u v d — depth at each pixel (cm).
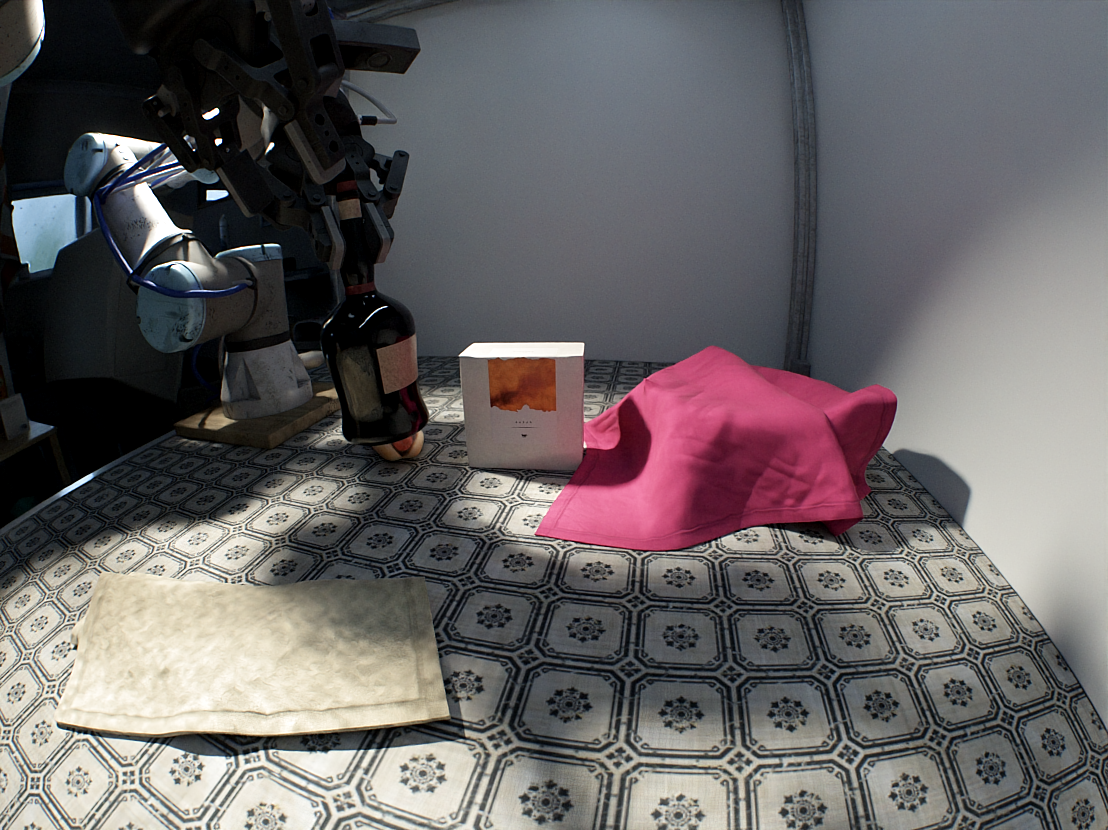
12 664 10.9
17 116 72.0
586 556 28.2
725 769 13.9
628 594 24.7
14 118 70.7
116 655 14.8
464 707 17.4
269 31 13.3
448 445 45.0
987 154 20.6
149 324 32.8
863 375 47.9
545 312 78.3
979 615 18.3
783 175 62.5
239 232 184.2
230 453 42.5
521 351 37.6
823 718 15.3
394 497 35.1
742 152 62.7
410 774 13.9
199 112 15.1
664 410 34.6
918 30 23.3
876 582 23.2
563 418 37.9
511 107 66.7
